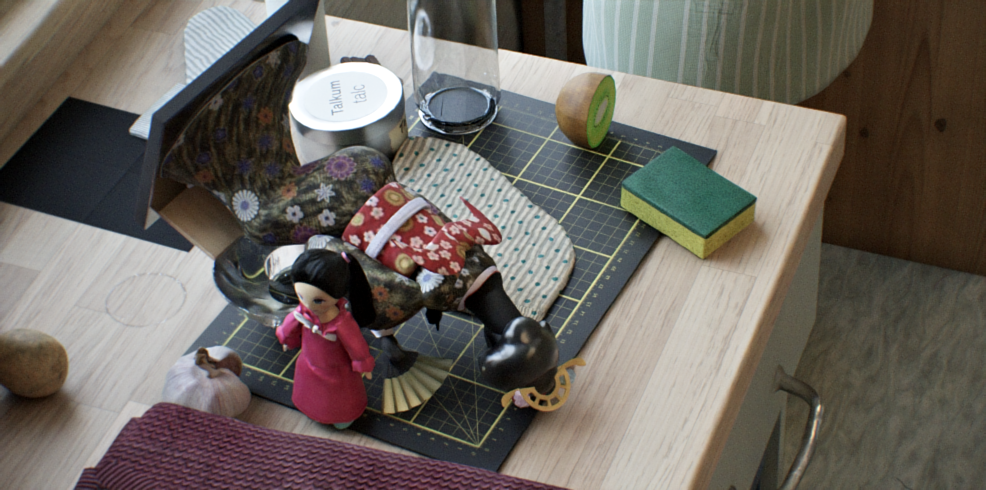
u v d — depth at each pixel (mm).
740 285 1517
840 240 2875
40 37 1662
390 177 1452
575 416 1429
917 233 2821
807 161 1615
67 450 1424
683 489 1378
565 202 1586
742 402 1542
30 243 1579
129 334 1504
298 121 1602
